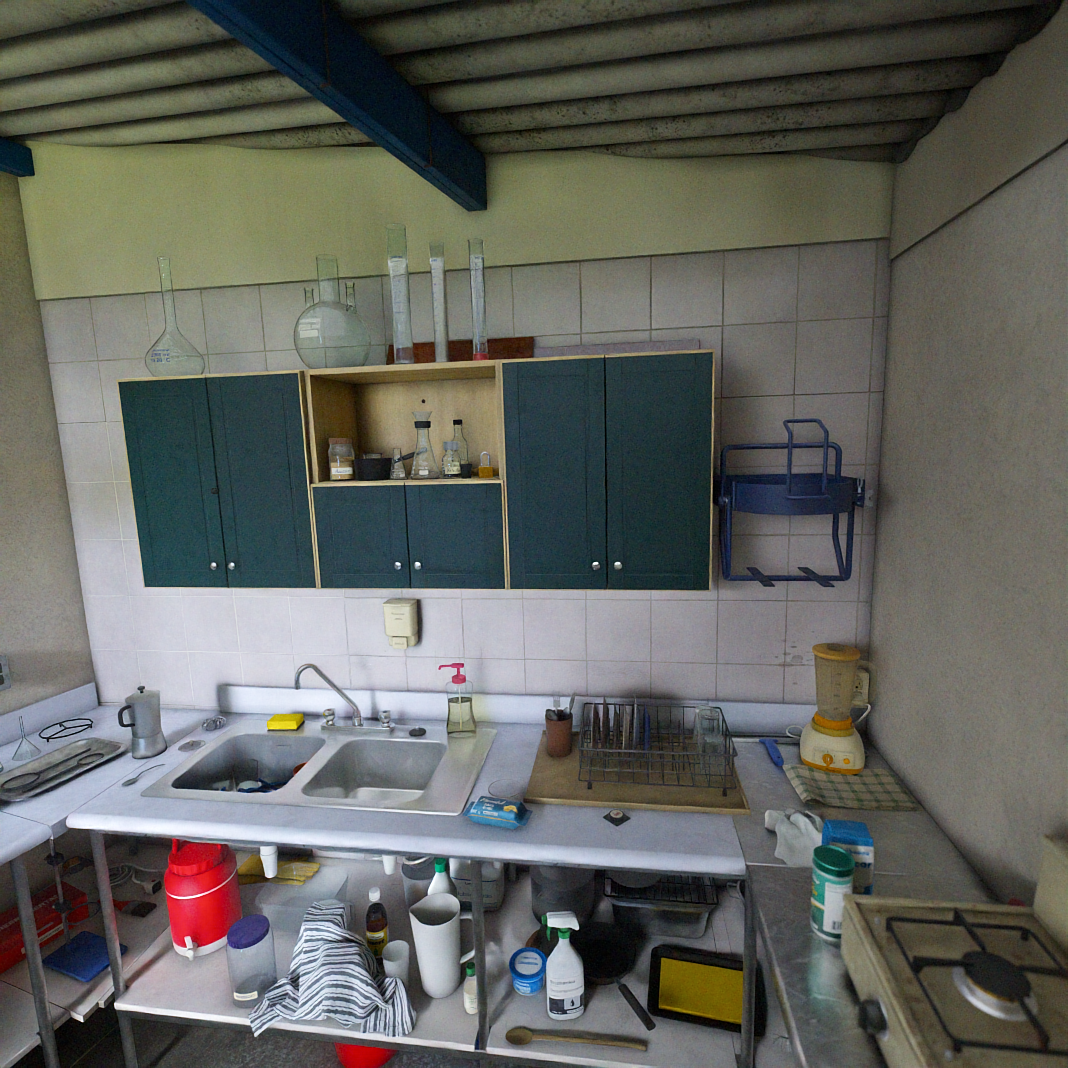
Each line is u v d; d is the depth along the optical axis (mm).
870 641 1920
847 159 1715
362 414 2038
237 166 1966
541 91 1473
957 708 1419
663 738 1973
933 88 1337
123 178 2026
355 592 2151
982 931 1009
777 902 1265
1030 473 1159
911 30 1186
